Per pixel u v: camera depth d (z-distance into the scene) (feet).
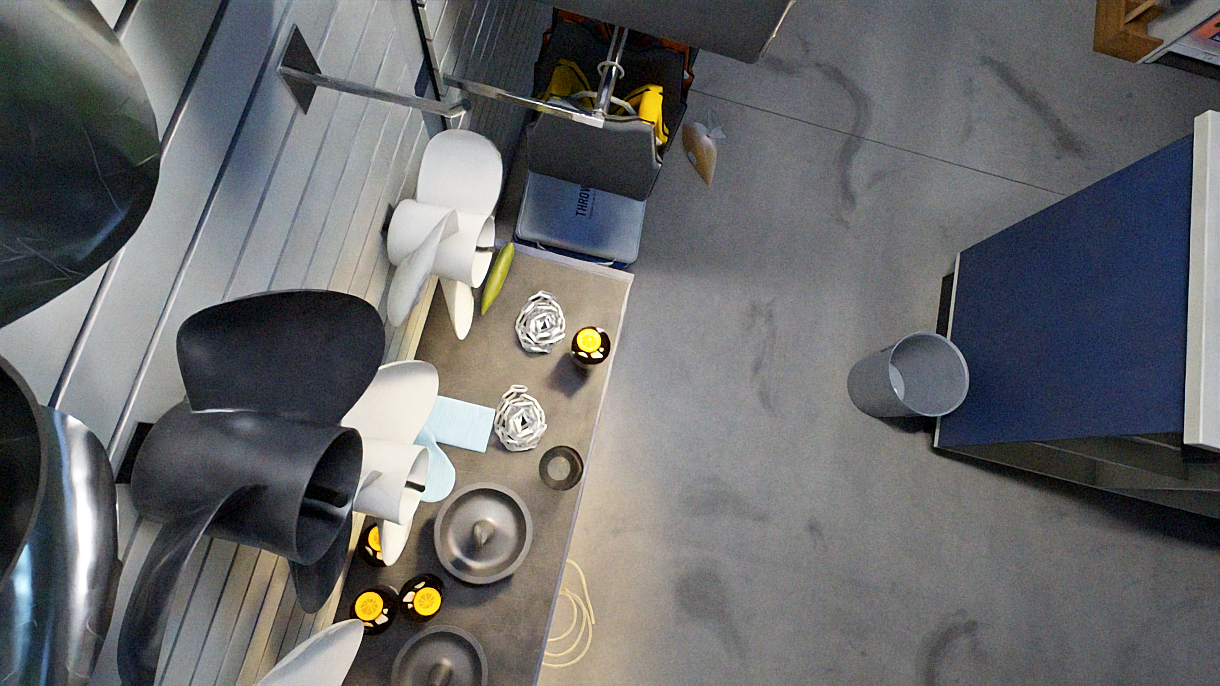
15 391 0.640
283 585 3.093
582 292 4.920
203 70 1.570
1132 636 6.894
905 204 7.628
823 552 6.710
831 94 7.815
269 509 1.604
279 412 1.815
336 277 2.766
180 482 1.614
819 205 7.500
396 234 3.161
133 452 1.663
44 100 0.713
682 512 6.632
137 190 0.803
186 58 1.500
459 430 4.591
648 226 7.215
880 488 6.912
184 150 1.576
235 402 1.744
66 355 1.367
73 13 0.687
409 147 3.302
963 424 6.339
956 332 6.836
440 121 4.003
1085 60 8.334
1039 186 7.881
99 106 0.749
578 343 4.449
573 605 6.311
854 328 7.244
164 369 1.720
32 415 0.660
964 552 6.874
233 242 1.897
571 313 4.878
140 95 0.767
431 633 4.164
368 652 4.270
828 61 7.903
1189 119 8.330
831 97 7.807
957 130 7.910
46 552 0.984
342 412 1.954
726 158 7.489
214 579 2.338
